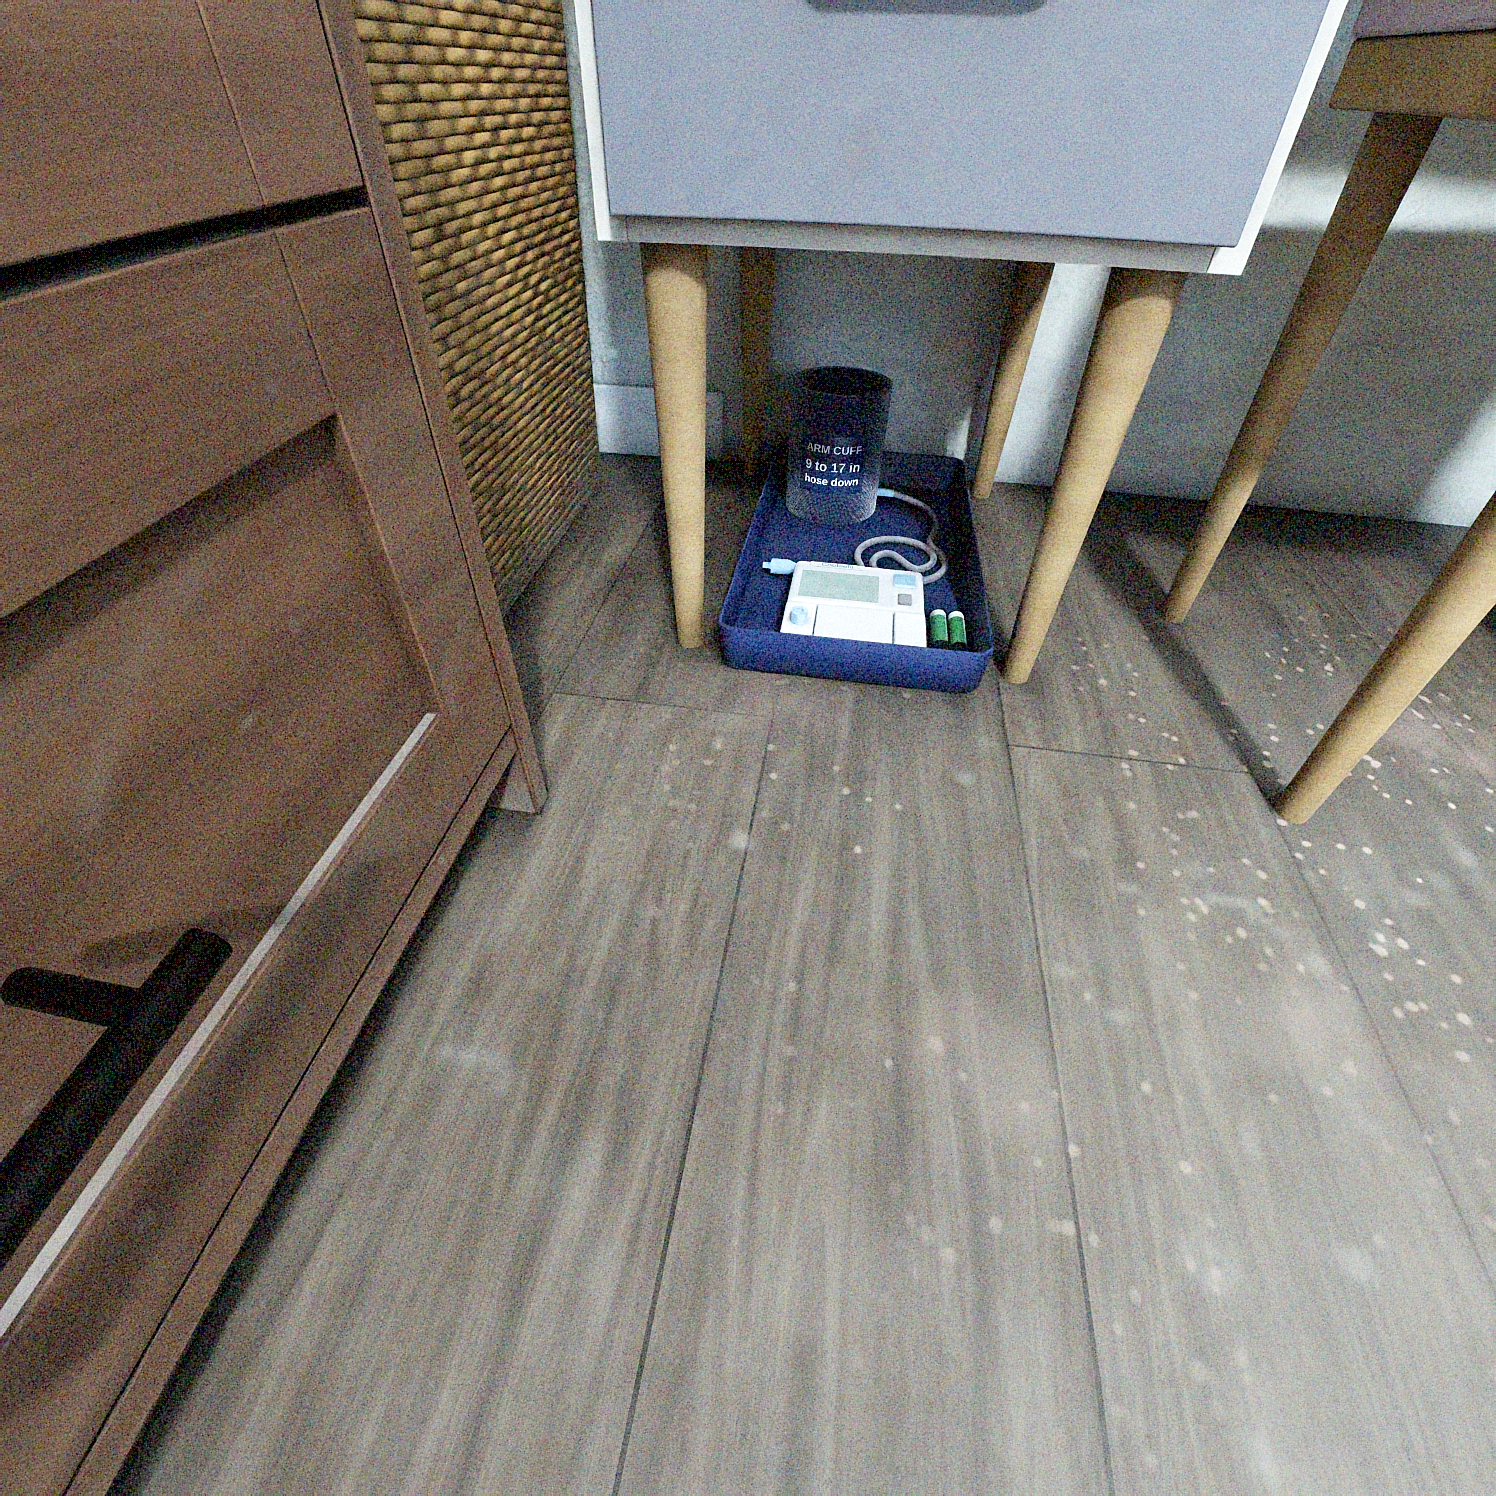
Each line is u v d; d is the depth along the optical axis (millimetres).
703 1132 341
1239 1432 263
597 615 662
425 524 312
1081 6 296
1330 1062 367
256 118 200
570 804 492
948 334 793
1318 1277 299
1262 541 792
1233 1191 323
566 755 527
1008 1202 320
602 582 704
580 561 734
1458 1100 353
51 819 177
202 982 168
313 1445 257
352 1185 321
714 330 828
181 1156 219
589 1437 261
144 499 184
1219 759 534
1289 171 650
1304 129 629
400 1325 284
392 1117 343
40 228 150
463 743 370
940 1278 299
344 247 242
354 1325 284
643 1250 306
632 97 342
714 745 537
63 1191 189
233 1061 237
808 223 381
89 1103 144
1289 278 706
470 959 406
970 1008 388
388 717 316
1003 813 492
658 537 773
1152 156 326
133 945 204
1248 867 460
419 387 297
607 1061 365
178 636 207
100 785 189
